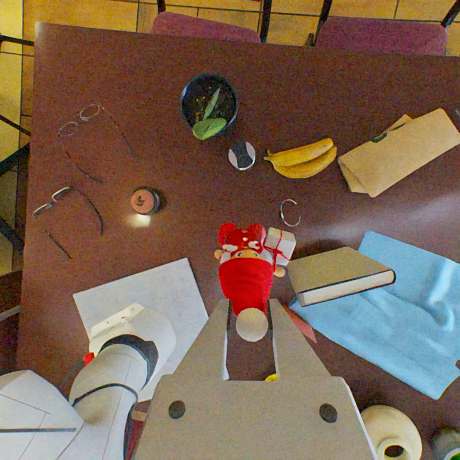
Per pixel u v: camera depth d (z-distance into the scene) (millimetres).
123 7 1369
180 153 650
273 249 271
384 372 645
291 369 137
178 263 665
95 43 648
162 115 646
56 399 372
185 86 531
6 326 763
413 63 579
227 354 683
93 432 382
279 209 637
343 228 625
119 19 1376
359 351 635
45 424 342
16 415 331
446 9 1220
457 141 564
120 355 512
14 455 315
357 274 432
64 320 724
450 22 847
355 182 583
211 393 106
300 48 600
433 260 608
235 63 618
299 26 1288
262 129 625
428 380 629
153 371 573
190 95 552
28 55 1446
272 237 271
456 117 580
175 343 682
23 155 1454
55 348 734
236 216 649
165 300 677
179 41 627
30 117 1474
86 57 654
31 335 738
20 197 1523
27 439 325
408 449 563
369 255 622
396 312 615
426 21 1234
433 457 650
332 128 608
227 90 542
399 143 573
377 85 590
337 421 94
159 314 675
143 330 607
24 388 353
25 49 1443
